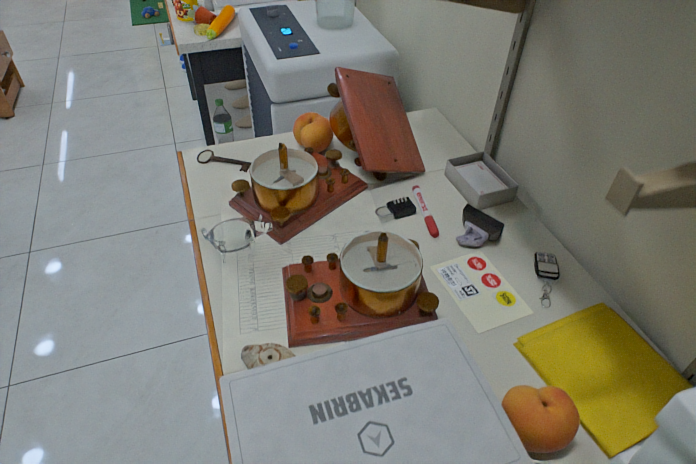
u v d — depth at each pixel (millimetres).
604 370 718
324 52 1232
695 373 706
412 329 639
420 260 762
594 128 799
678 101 655
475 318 789
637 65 701
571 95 831
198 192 1005
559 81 851
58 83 2940
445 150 1127
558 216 926
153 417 1483
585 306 812
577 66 806
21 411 1491
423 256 887
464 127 1177
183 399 1525
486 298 819
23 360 1614
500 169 1017
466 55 1104
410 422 550
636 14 687
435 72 1254
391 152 1004
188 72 2711
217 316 785
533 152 955
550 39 850
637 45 695
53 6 3797
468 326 779
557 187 912
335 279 810
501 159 1061
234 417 551
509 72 954
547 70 873
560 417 597
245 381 582
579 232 882
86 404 1509
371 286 744
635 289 790
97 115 2694
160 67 3114
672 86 659
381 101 1050
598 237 842
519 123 977
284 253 886
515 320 789
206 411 1498
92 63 3134
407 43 1369
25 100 2791
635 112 720
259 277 844
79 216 2112
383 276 759
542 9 853
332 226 939
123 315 1747
